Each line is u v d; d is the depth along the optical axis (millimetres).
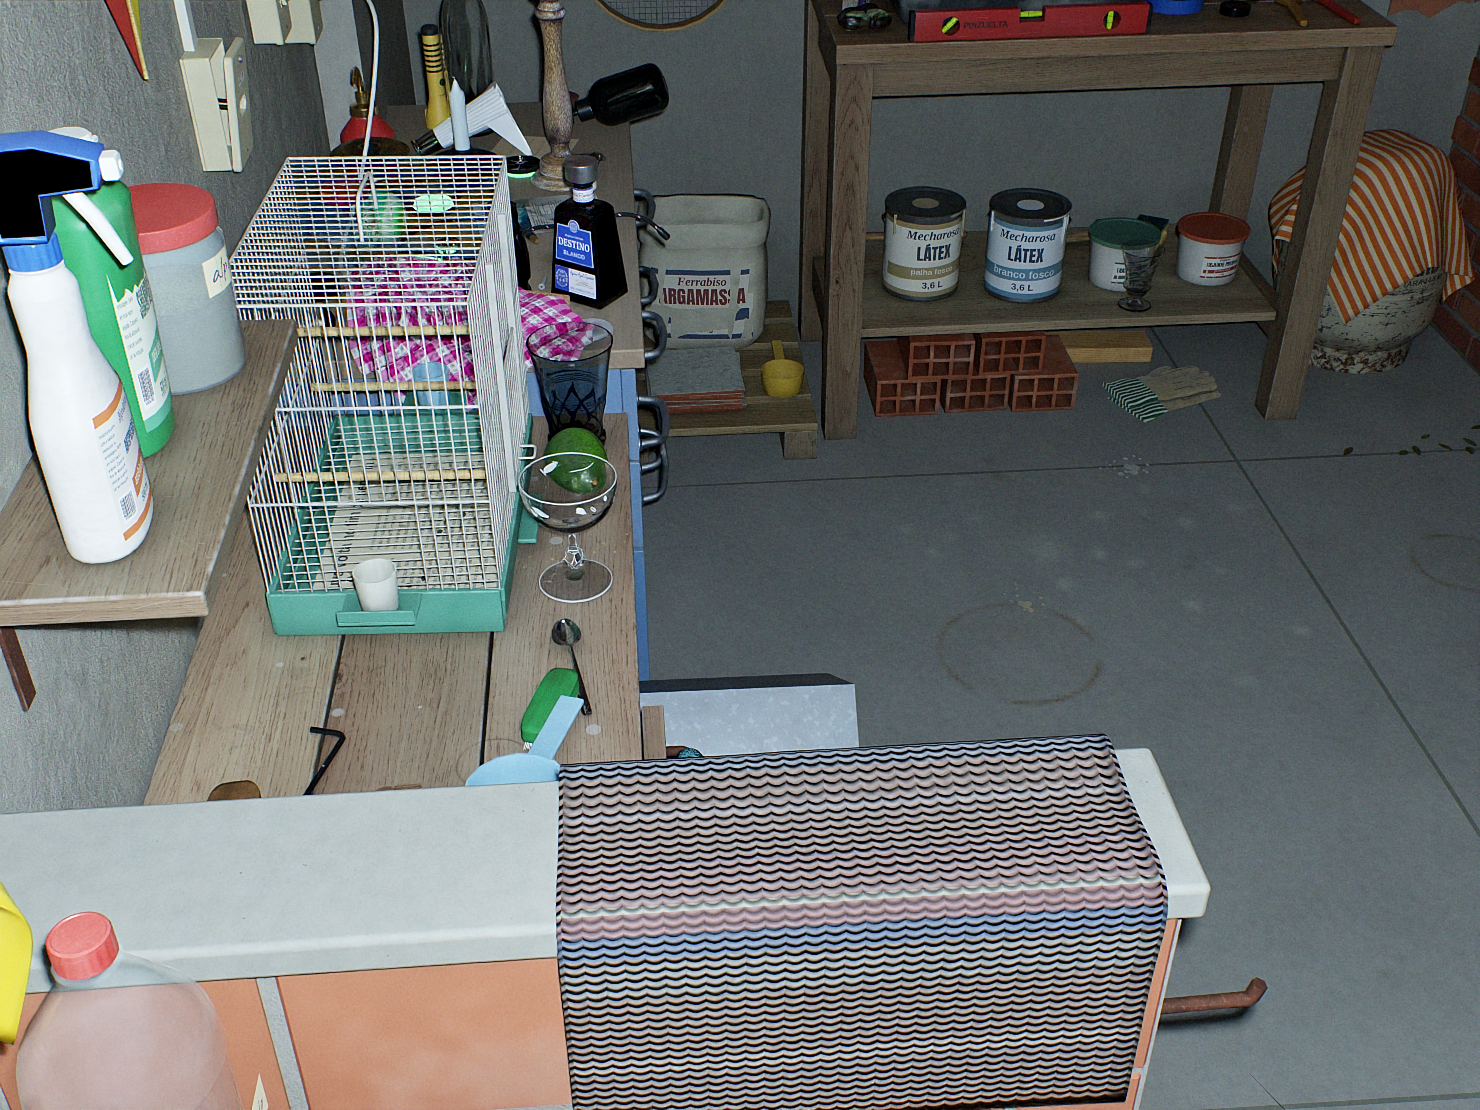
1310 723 2636
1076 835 1017
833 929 971
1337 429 3420
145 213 1160
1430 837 2420
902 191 3401
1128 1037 1056
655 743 1442
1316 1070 2075
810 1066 1046
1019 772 1064
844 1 3030
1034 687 2713
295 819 1045
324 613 1516
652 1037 1017
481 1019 1030
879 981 1001
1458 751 2579
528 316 1881
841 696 1793
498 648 1515
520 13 3352
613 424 1863
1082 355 3661
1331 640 2818
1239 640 2818
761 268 3449
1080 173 3662
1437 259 3366
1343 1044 2108
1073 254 3591
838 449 3360
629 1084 1043
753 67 3457
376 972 996
